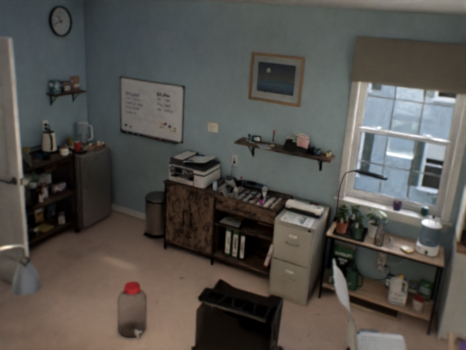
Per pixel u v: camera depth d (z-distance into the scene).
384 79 3.731
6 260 3.863
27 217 4.742
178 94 4.712
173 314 3.673
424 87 3.607
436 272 3.856
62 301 3.729
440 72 3.513
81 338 3.324
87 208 4.912
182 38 4.557
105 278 4.098
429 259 3.566
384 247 3.709
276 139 4.333
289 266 3.893
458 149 3.609
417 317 3.880
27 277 1.745
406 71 3.623
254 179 4.540
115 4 4.840
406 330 3.697
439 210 3.874
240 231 4.222
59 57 4.840
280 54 4.126
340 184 4.043
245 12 4.190
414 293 3.927
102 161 5.013
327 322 3.721
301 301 3.921
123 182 5.359
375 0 2.572
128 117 5.086
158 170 5.077
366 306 3.980
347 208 3.858
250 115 4.402
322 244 4.170
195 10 4.421
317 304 3.955
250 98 4.337
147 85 4.868
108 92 5.156
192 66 4.577
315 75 4.022
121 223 5.198
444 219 3.777
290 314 3.788
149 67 4.820
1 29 4.150
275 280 3.990
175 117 4.794
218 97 4.520
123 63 4.966
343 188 4.119
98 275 4.136
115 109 5.165
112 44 4.977
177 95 4.721
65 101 5.024
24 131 4.578
